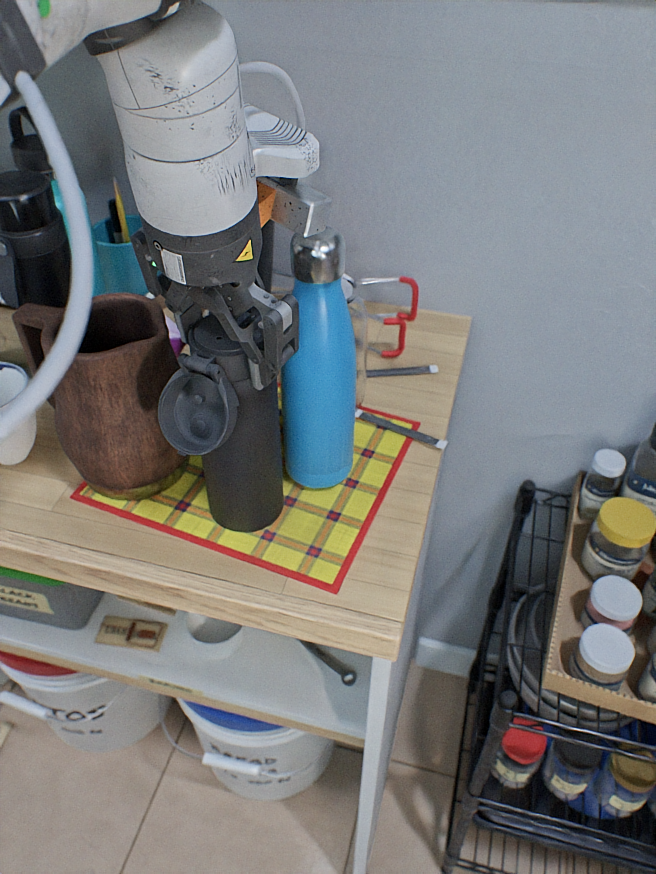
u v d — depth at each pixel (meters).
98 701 1.267
